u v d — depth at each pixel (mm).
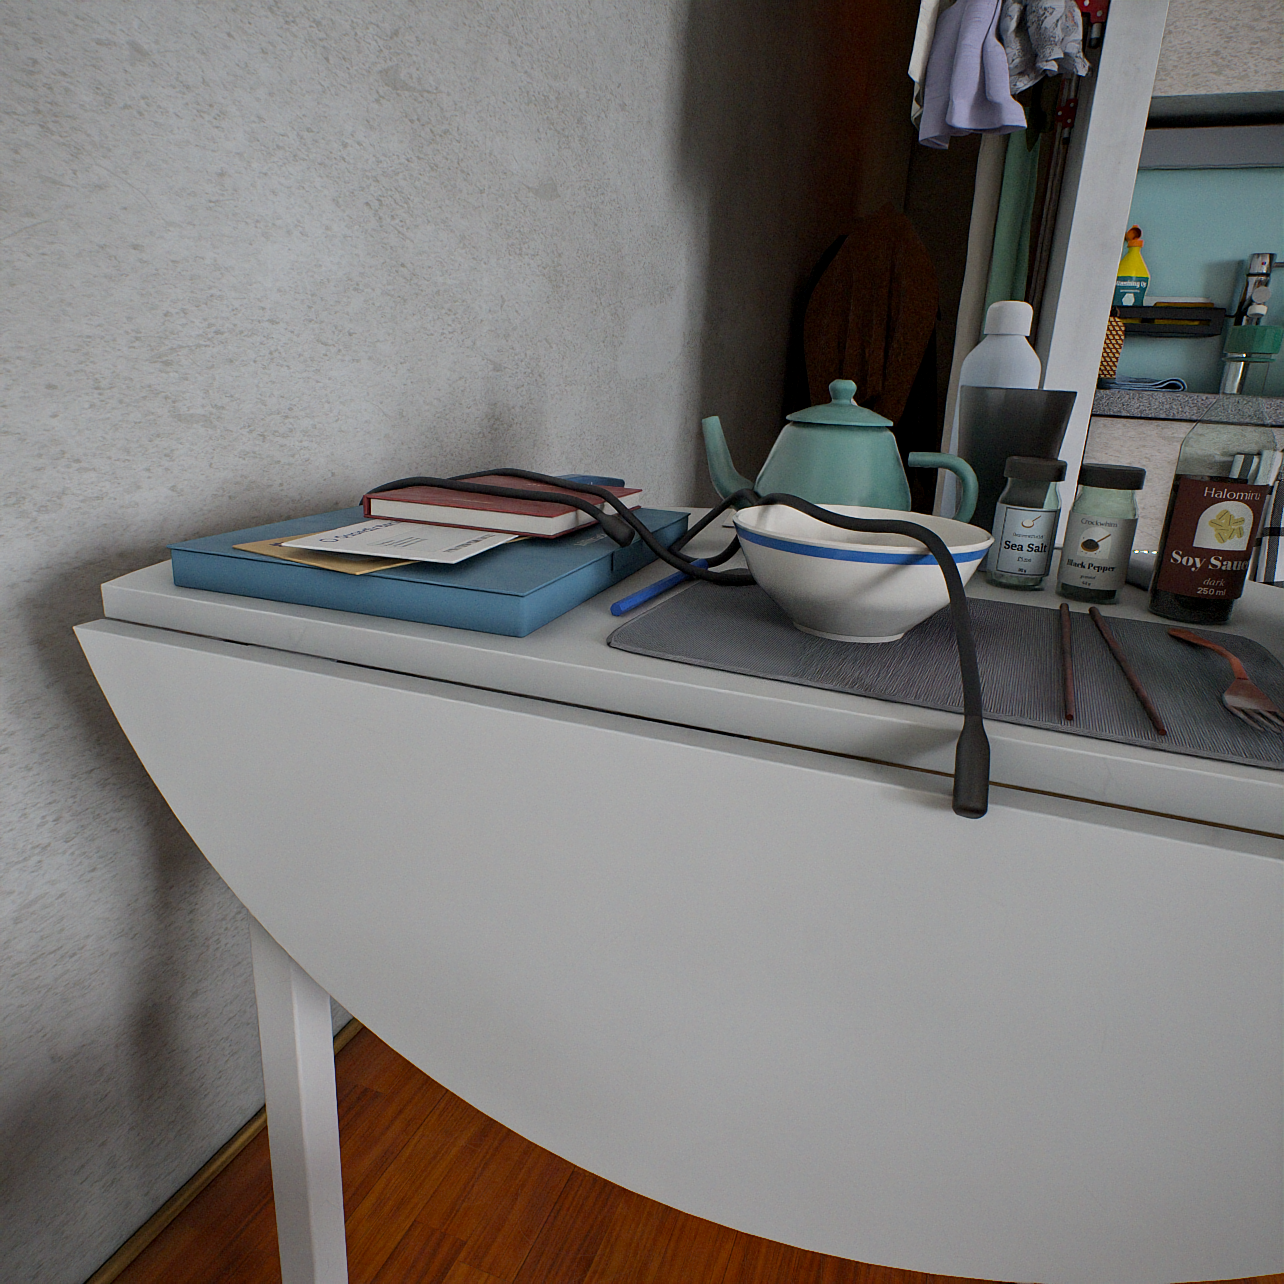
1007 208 1900
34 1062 794
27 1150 800
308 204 946
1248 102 1609
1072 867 376
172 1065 948
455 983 518
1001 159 1890
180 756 550
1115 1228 412
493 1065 525
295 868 540
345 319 1025
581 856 463
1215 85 1507
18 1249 807
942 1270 452
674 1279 930
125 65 735
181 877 921
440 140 1140
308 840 530
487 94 1222
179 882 919
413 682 488
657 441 2060
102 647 549
